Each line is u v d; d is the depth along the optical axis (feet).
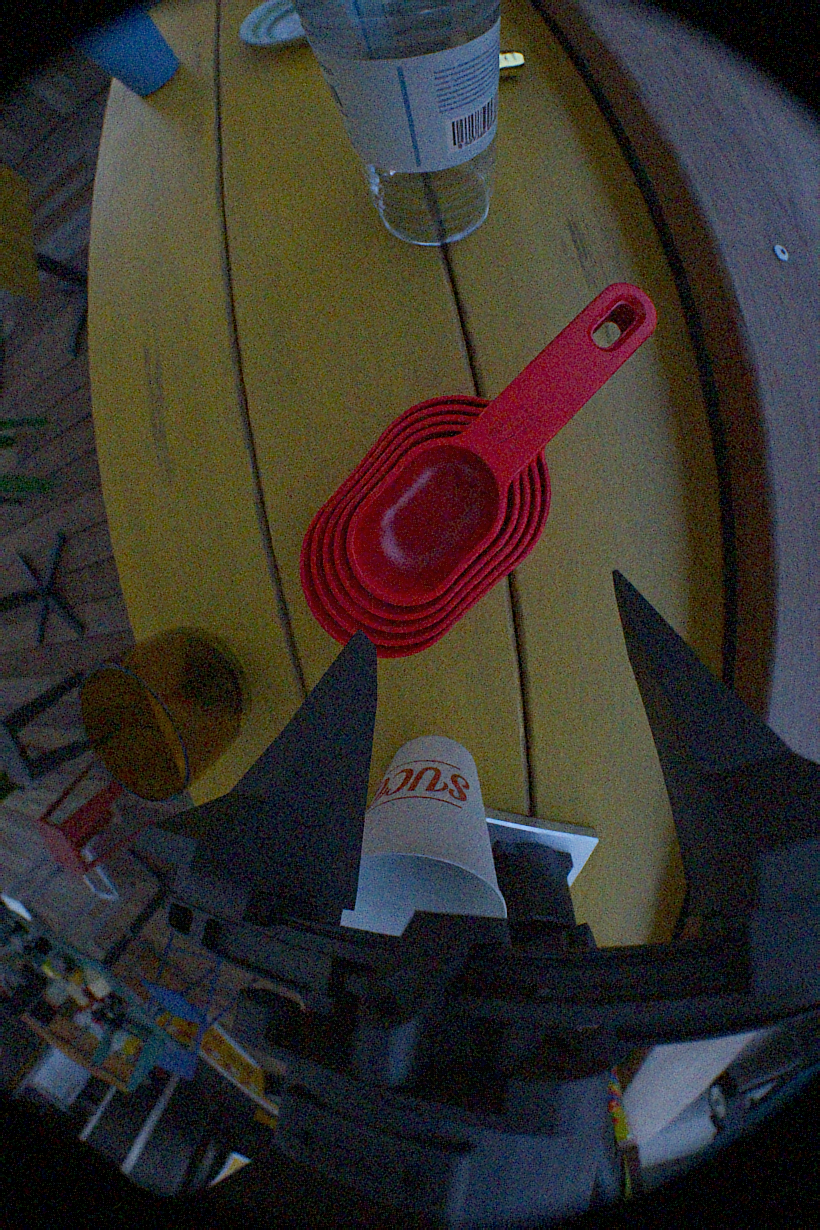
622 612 0.289
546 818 0.779
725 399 0.495
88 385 4.062
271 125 0.558
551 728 0.736
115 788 4.842
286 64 0.503
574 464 0.637
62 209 3.566
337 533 0.547
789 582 0.458
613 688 0.701
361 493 0.531
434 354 0.636
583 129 0.473
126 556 0.816
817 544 0.437
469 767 0.708
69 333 3.985
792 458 0.422
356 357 0.657
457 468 0.540
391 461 0.516
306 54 0.490
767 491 0.449
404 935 0.178
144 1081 4.966
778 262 0.353
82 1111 5.167
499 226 0.563
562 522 0.660
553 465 0.644
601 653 0.693
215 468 0.740
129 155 0.604
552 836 0.738
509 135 0.506
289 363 0.676
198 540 0.776
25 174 3.462
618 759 0.727
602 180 0.501
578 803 0.760
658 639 0.240
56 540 4.474
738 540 0.546
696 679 0.204
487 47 0.202
